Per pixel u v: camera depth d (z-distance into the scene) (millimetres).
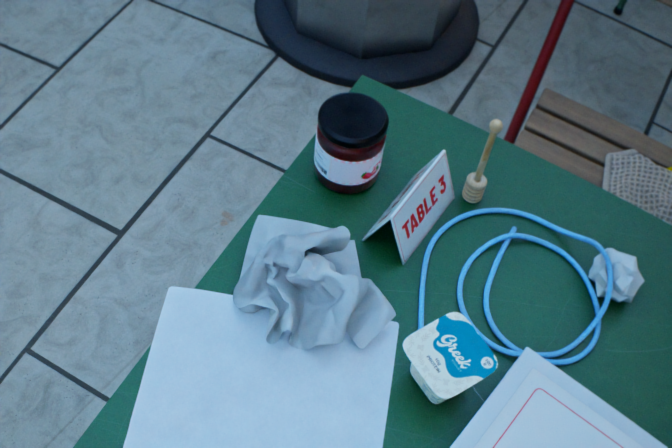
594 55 1892
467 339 689
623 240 796
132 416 719
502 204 815
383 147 782
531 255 788
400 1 1682
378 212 811
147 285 1611
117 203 1699
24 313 1589
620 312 760
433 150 845
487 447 661
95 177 1730
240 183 1714
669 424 709
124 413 722
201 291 773
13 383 1524
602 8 1972
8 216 1689
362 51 1796
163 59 1879
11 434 1480
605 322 755
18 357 1549
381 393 726
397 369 737
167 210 1687
